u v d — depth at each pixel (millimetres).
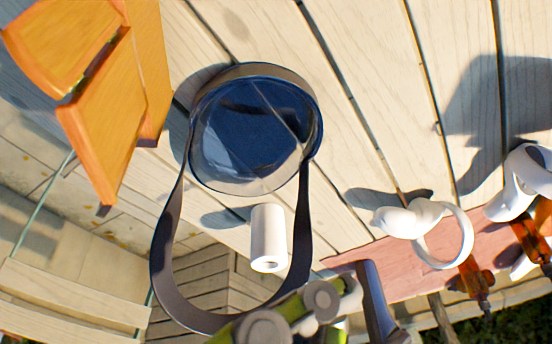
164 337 1828
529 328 1621
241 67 235
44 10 97
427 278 620
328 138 307
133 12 151
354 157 330
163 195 363
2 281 548
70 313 1460
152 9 182
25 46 86
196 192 362
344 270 556
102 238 1818
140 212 828
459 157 339
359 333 1747
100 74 118
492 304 1502
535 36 228
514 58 244
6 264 564
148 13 175
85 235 1721
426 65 250
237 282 1717
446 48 237
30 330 567
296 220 277
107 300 721
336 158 330
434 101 284
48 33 96
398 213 337
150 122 194
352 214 419
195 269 1858
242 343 102
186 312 236
